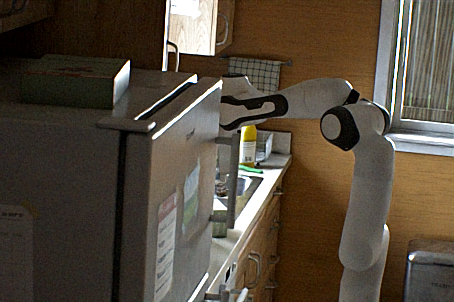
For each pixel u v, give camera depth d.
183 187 2.727
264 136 5.890
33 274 2.468
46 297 2.472
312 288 6.013
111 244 2.427
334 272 5.979
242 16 5.818
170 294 2.704
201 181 2.938
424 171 5.811
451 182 5.798
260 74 5.794
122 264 2.432
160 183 2.487
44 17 3.049
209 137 2.983
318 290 6.010
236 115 3.605
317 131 5.862
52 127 2.401
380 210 3.379
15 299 2.482
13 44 3.166
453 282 5.555
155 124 2.475
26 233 2.451
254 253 5.106
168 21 4.446
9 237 2.459
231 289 4.560
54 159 2.413
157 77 2.996
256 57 5.844
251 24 5.818
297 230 5.971
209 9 5.386
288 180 5.931
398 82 5.856
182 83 2.941
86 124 2.411
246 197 5.054
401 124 5.892
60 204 2.429
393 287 5.943
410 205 5.853
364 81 5.779
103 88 2.562
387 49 5.716
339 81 3.454
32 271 2.465
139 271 2.428
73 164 2.408
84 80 2.560
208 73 5.898
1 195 2.447
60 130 2.400
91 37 3.127
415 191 5.835
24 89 2.568
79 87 2.563
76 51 3.141
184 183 2.734
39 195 2.433
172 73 3.067
